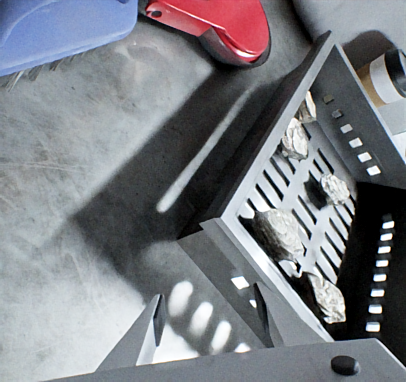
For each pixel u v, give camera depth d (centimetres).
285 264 43.0
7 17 21.6
